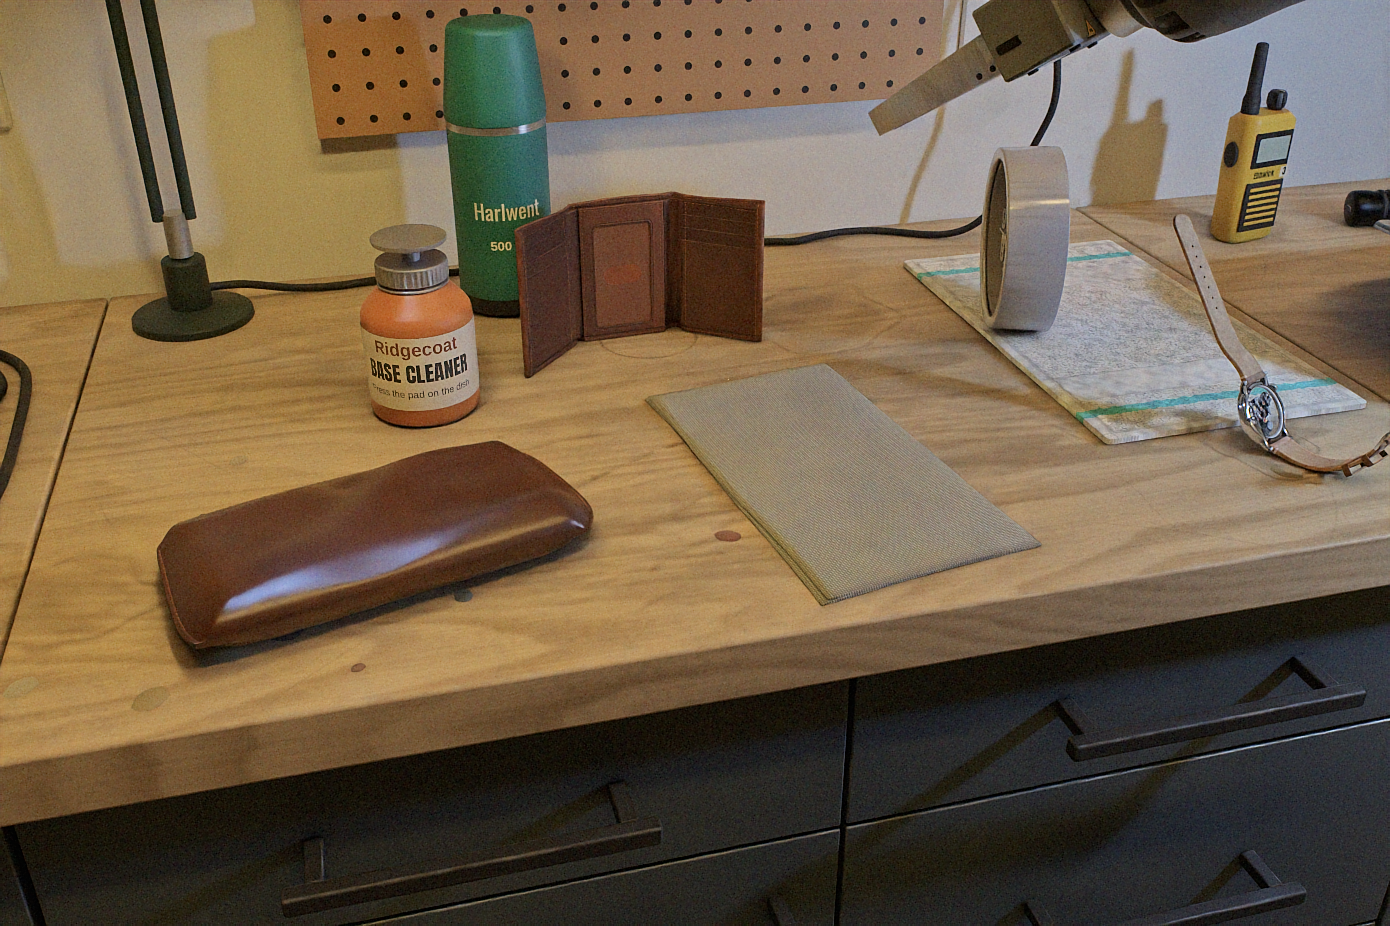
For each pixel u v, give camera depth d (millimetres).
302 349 987
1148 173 1282
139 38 1000
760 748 746
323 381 939
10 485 812
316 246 1107
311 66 1018
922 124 1198
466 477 766
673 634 679
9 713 626
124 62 931
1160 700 813
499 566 713
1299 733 868
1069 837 850
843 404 901
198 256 1016
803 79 1124
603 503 792
